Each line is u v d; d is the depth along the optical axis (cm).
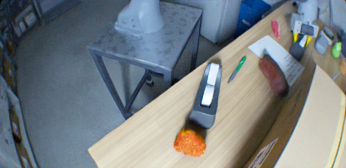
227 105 46.8
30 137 123.4
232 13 162.1
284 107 41.3
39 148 118.6
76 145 124.7
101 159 38.4
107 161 38.2
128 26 72.6
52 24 230.6
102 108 144.8
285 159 18.7
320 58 58.7
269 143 30.7
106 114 141.6
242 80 51.5
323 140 19.2
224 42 189.9
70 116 139.5
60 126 133.4
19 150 91.0
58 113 140.7
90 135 130.5
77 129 132.9
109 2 250.3
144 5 61.8
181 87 50.2
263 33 65.2
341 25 87.9
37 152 115.9
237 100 47.6
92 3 254.7
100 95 152.2
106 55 69.1
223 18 158.0
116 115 141.3
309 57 58.5
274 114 44.7
